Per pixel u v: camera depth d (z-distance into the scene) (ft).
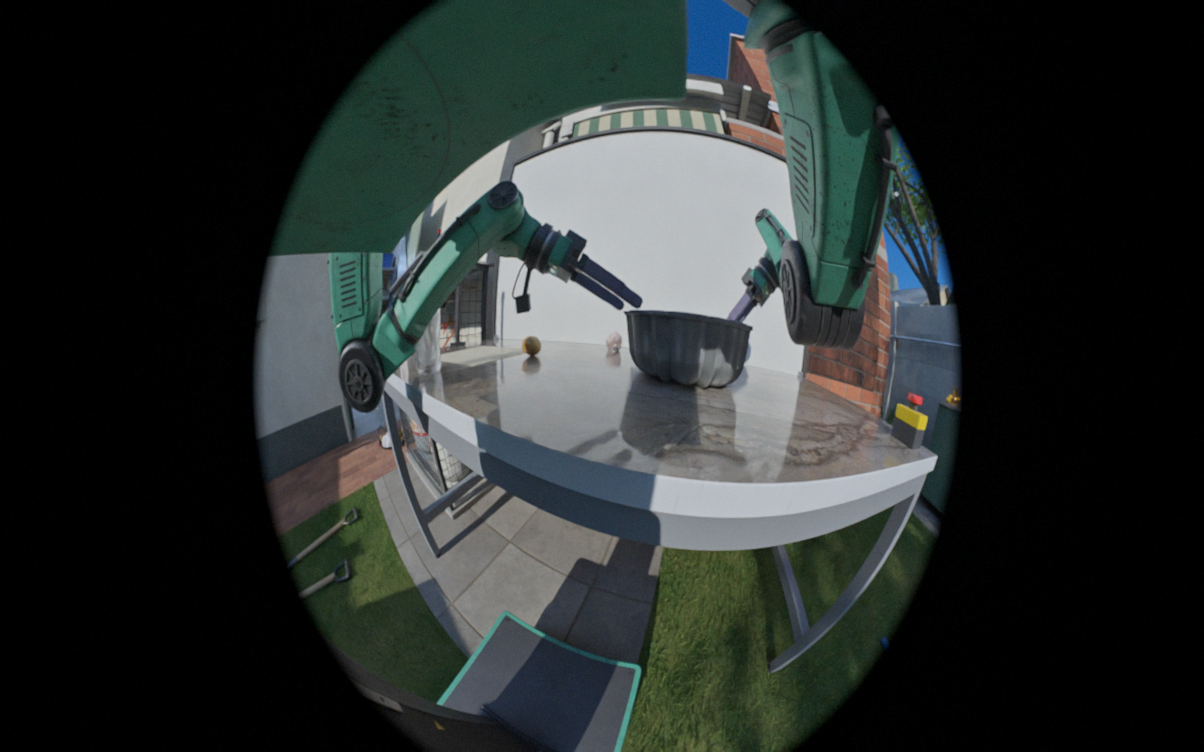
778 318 2.035
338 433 2.004
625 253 2.531
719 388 1.108
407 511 2.184
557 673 0.707
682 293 2.414
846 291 0.215
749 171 1.704
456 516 2.675
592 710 0.445
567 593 2.053
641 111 2.547
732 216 1.992
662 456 0.482
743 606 1.517
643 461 0.462
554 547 2.765
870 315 1.384
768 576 1.771
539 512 3.417
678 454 0.489
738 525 0.408
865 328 1.525
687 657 1.127
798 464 0.374
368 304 0.351
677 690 0.742
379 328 0.431
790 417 0.689
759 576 1.851
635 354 1.209
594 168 2.393
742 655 0.872
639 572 2.439
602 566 2.538
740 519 0.404
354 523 1.013
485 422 0.557
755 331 2.185
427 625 0.798
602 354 2.004
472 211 0.561
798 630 0.521
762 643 0.873
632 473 0.432
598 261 2.650
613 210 2.460
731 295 2.218
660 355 1.031
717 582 2.032
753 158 1.605
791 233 1.695
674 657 1.169
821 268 0.241
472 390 0.803
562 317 2.931
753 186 1.753
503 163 2.885
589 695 0.564
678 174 2.087
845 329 0.269
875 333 1.353
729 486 0.372
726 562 2.311
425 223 4.312
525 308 0.988
